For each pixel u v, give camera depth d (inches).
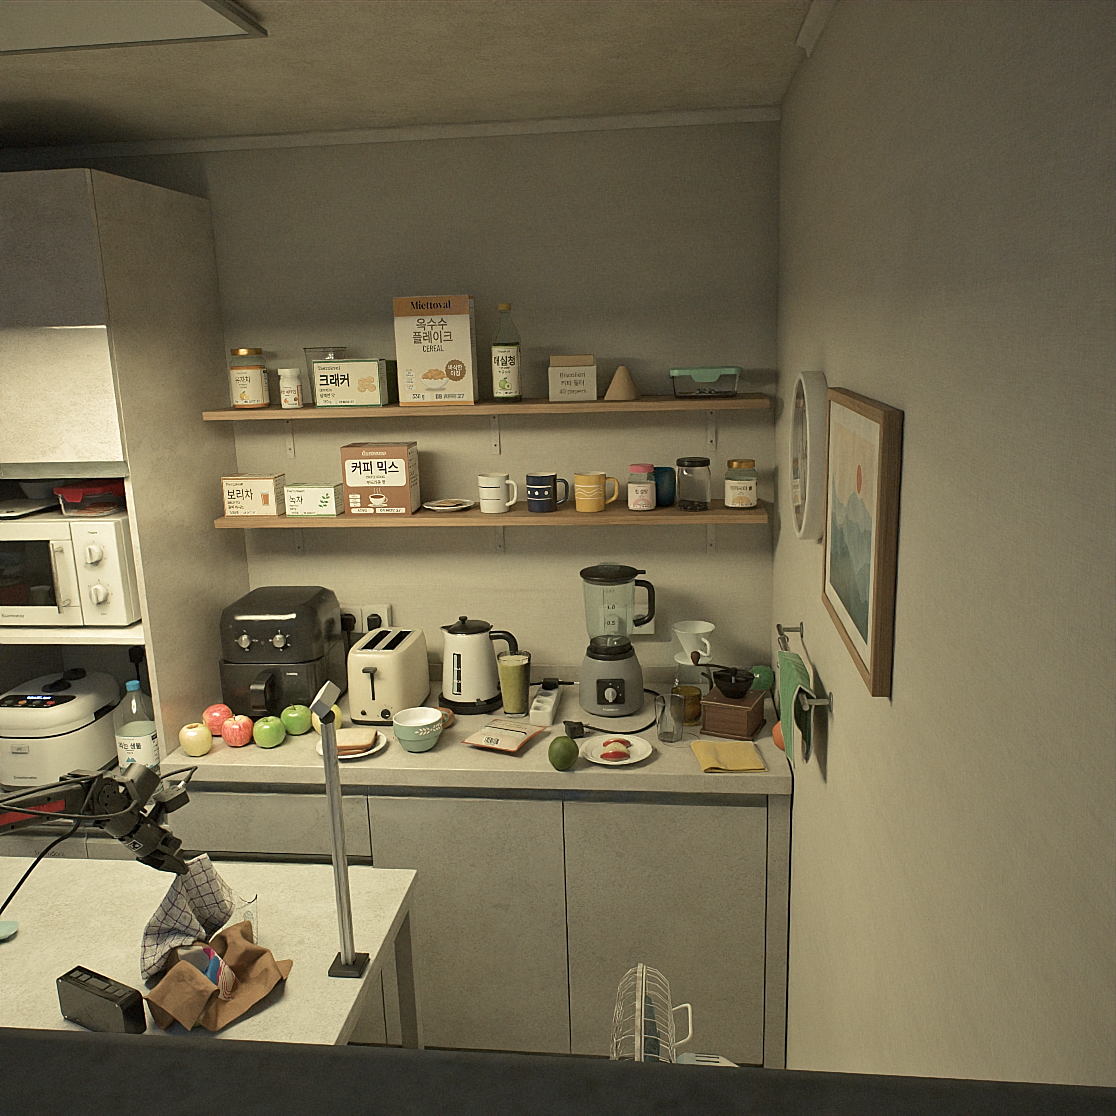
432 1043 98.99
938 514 38.57
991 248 31.90
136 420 90.94
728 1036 95.04
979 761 33.42
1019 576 29.41
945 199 37.36
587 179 100.70
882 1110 3.02
